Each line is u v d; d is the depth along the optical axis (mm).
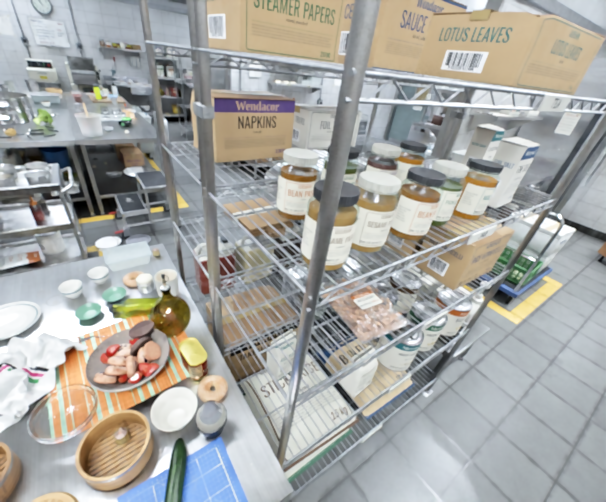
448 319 1359
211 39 865
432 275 1149
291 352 1084
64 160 3430
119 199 2925
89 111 3743
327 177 366
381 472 1424
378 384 1492
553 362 2125
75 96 4297
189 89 6954
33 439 707
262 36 771
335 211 392
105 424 713
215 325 1127
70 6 5662
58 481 646
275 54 813
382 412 1675
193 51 630
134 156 3759
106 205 3362
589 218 4141
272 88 4517
